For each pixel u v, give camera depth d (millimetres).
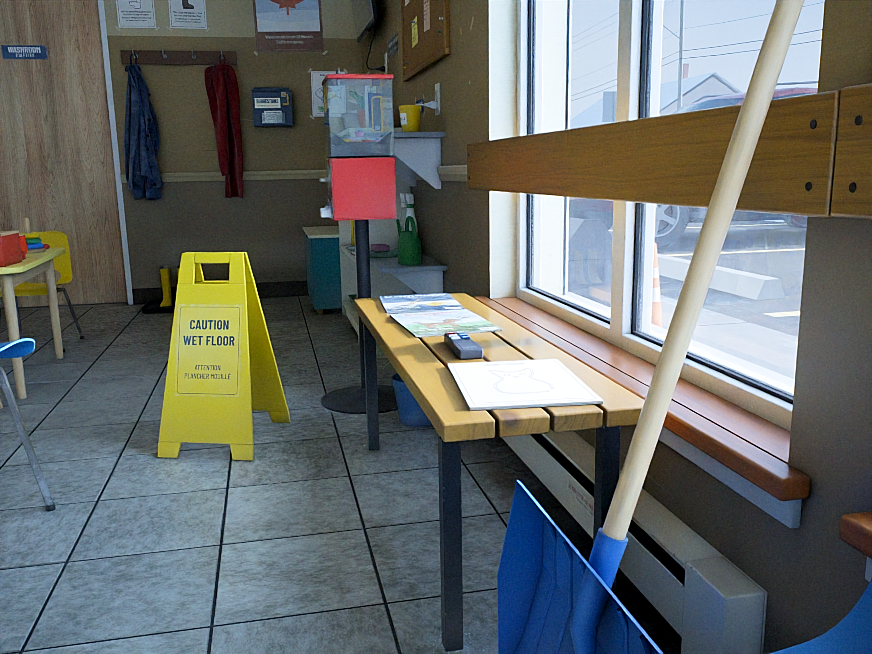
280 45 4833
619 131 1361
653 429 890
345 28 4894
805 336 995
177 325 2276
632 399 1253
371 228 3593
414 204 3545
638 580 1364
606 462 1316
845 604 953
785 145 932
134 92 4560
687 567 1190
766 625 1114
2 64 4609
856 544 866
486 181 2193
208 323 2262
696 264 868
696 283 867
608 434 1306
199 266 2323
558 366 1446
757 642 1118
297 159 4989
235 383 2238
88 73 4713
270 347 2423
